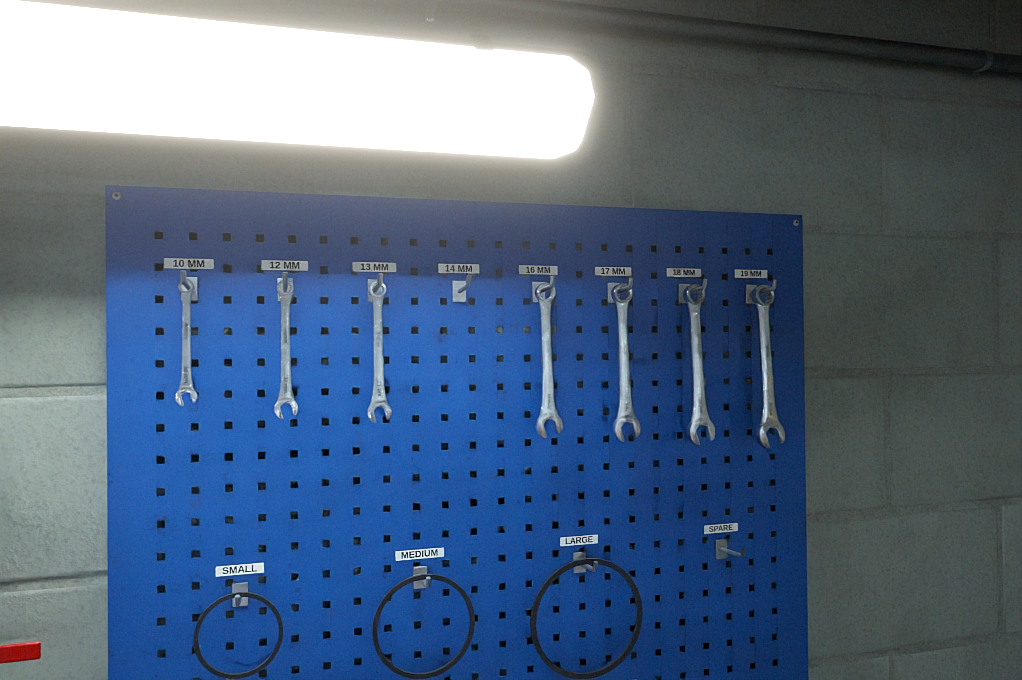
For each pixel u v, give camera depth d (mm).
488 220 1038
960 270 1296
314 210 975
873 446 1245
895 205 1261
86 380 930
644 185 1136
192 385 899
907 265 1266
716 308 1133
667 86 1148
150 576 919
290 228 967
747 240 1149
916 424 1268
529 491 1051
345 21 1019
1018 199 1333
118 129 812
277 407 920
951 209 1292
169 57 770
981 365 1307
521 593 1046
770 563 1154
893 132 1261
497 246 1074
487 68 863
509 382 1044
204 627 935
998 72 1322
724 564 1133
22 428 910
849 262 1235
